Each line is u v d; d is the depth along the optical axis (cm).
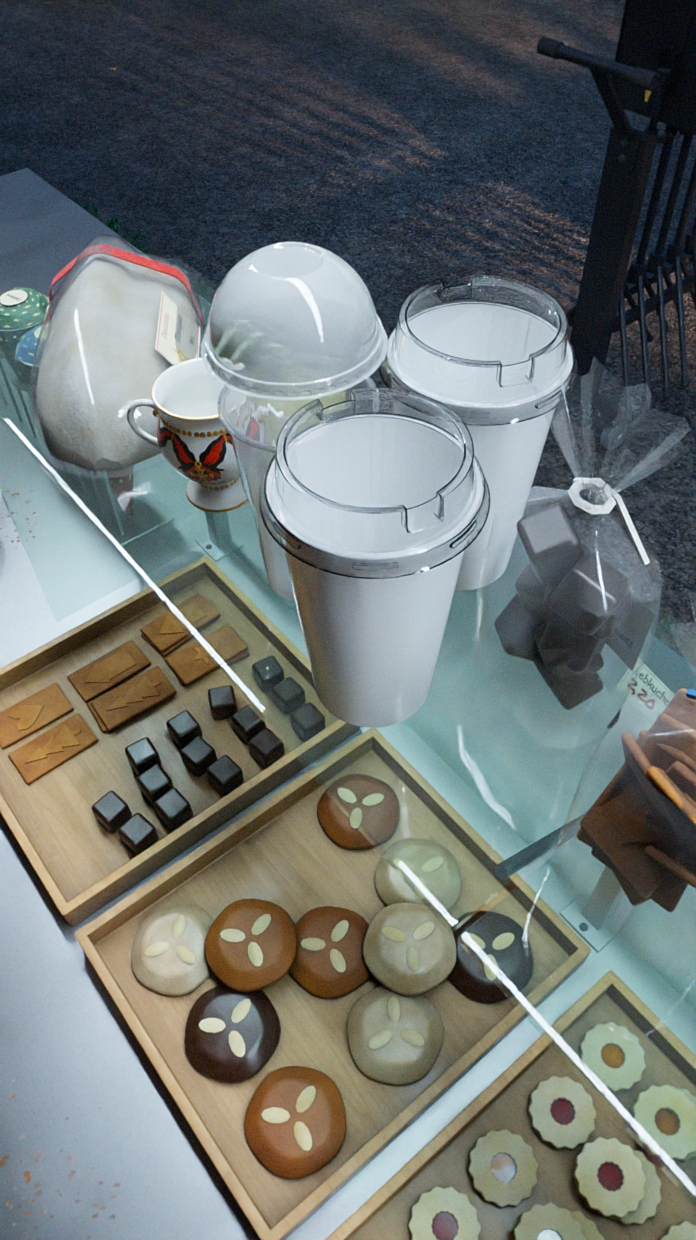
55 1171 62.8
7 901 76.1
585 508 36.3
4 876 77.6
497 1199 59.8
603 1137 63.0
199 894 75.6
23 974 72.0
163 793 80.5
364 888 75.6
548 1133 62.4
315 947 70.7
